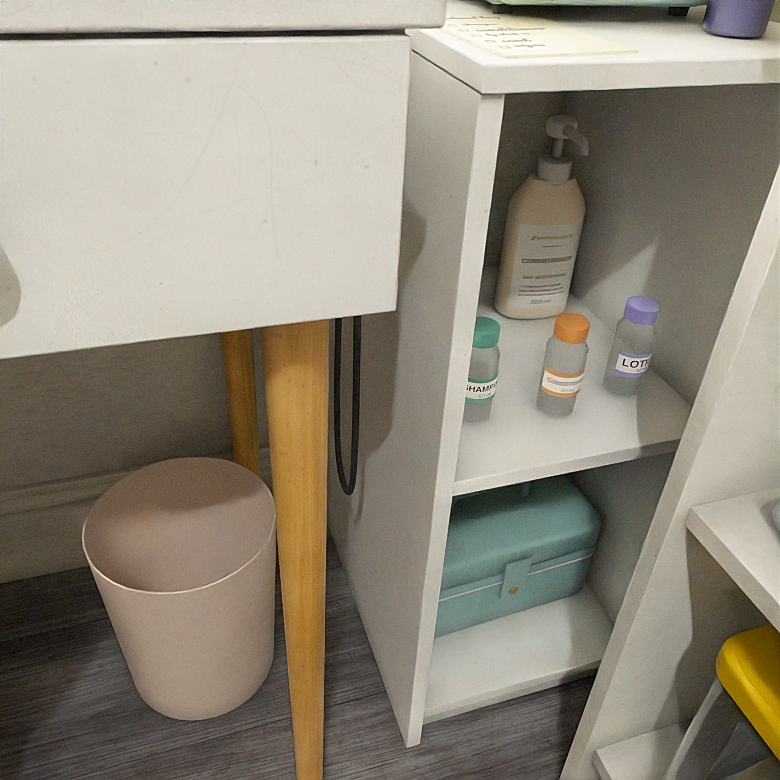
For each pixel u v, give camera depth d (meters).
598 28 0.499
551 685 0.867
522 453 0.620
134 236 0.314
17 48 0.263
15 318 0.318
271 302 0.353
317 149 0.318
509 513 0.848
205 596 0.685
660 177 0.683
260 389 0.930
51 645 0.885
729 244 0.614
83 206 0.301
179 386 0.891
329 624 0.928
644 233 0.717
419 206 0.521
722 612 0.637
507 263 0.771
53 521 0.924
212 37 0.283
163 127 0.293
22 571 0.953
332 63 0.300
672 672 0.674
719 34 0.493
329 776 0.774
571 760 0.743
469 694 0.792
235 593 0.708
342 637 0.913
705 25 0.500
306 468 0.481
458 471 0.598
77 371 0.837
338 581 0.983
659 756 0.715
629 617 0.602
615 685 0.653
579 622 0.875
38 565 0.956
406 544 0.682
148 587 0.878
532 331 0.785
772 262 0.412
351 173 0.329
